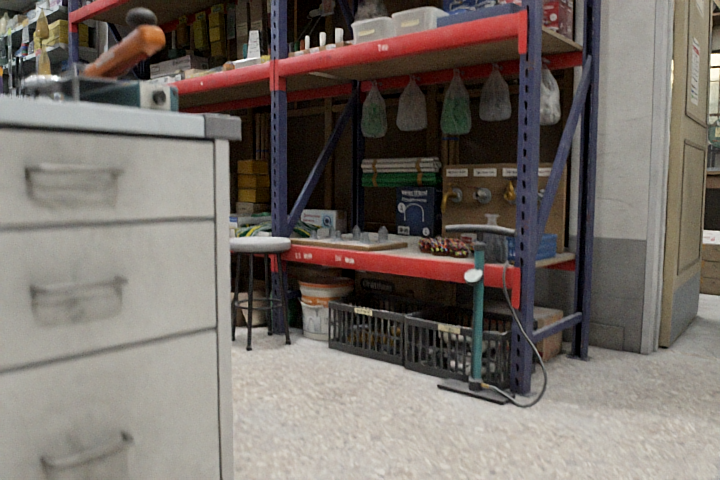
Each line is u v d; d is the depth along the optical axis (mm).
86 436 897
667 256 2446
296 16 3673
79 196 867
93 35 4446
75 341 876
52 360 856
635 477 1360
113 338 922
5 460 807
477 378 1919
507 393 1894
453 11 2300
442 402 1856
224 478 1104
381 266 2265
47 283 839
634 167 2365
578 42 2478
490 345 1953
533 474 1382
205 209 1038
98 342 903
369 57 2236
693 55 2547
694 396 1896
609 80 2405
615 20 2371
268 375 2109
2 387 800
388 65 2593
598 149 2456
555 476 1371
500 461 1451
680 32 2352
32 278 823
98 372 906
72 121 844
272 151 2641
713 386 1991
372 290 2832
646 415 1740
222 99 3646
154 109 1001
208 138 1046
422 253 2310
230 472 1114
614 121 2404
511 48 2241
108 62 1074
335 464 1433
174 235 994
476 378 1919
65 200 851
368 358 2331
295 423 1682
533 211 1872
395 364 2254
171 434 1013
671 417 1722
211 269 1056
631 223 2388
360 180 3047
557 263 2379
